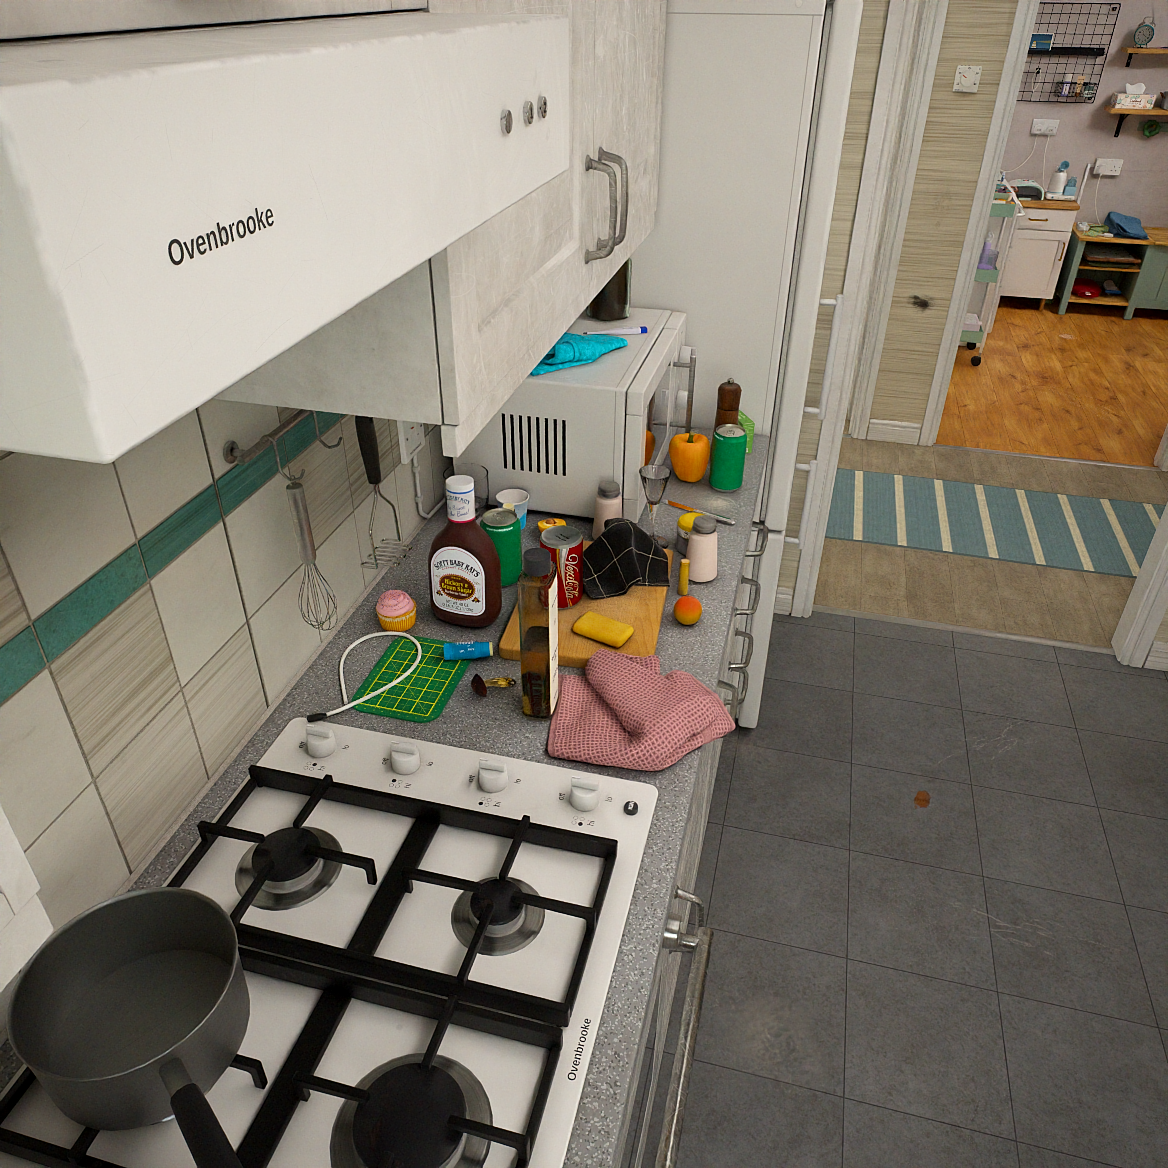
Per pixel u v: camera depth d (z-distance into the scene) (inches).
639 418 62.12
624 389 61.42
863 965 77.62
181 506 40.78
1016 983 76.30
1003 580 127.22
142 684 39.86
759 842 88.59
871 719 103.32
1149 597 106.49
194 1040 29.76
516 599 59.49
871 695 106.76
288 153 15.27
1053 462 158.21
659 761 45.90
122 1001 33.89
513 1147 30.29
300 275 16.15
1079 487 150.50
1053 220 217.08
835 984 76.15
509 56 24.34
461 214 22.74
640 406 61.63
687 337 78.30
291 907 39.48
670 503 70.20
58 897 36.77
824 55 65.40
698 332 77.83
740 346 77.56
